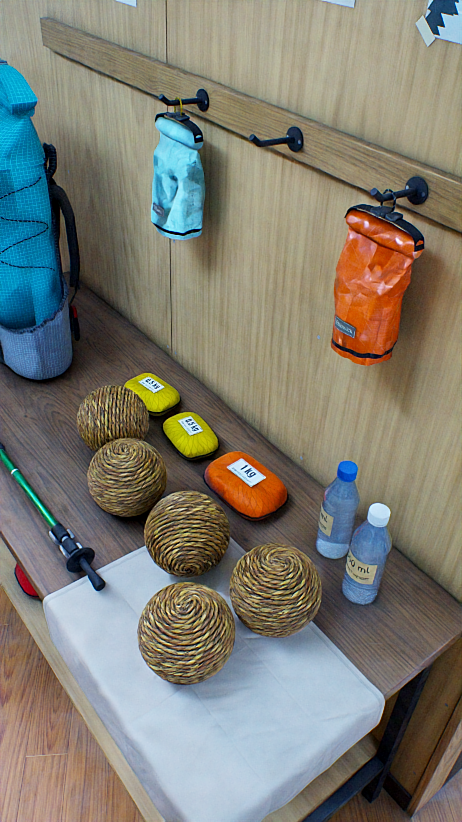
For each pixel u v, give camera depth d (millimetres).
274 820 1388
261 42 1094
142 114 1445
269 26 1068
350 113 1003
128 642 1104
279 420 1450
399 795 1604
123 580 1197
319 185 1106
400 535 1265
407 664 1096
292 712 1025
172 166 1245
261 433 1527
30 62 1778
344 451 1308
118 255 1775
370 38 929
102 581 1150
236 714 1019
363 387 1198
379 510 1075
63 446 1460
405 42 889
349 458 1304
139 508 1251
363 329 974
